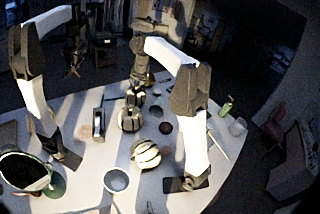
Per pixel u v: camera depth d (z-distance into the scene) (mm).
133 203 254
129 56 2927
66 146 360
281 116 859
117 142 447
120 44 3554
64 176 261
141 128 531
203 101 274
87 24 1669
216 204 631
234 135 560
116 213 209
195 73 230
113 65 2424
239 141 523
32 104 195
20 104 1035
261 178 769
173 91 270
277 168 657
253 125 1627
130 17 4180
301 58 746
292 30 1606
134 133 501
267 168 872
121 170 282
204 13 5724
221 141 521
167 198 283
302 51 705
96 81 1891
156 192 301
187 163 284
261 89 3158
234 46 4126
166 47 306
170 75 991
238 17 4277
